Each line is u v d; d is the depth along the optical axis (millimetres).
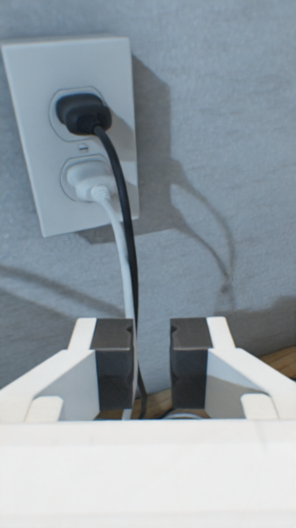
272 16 284
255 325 481
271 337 508
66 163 249
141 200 327
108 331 99
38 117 229
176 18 262
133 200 282
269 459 53
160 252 365
